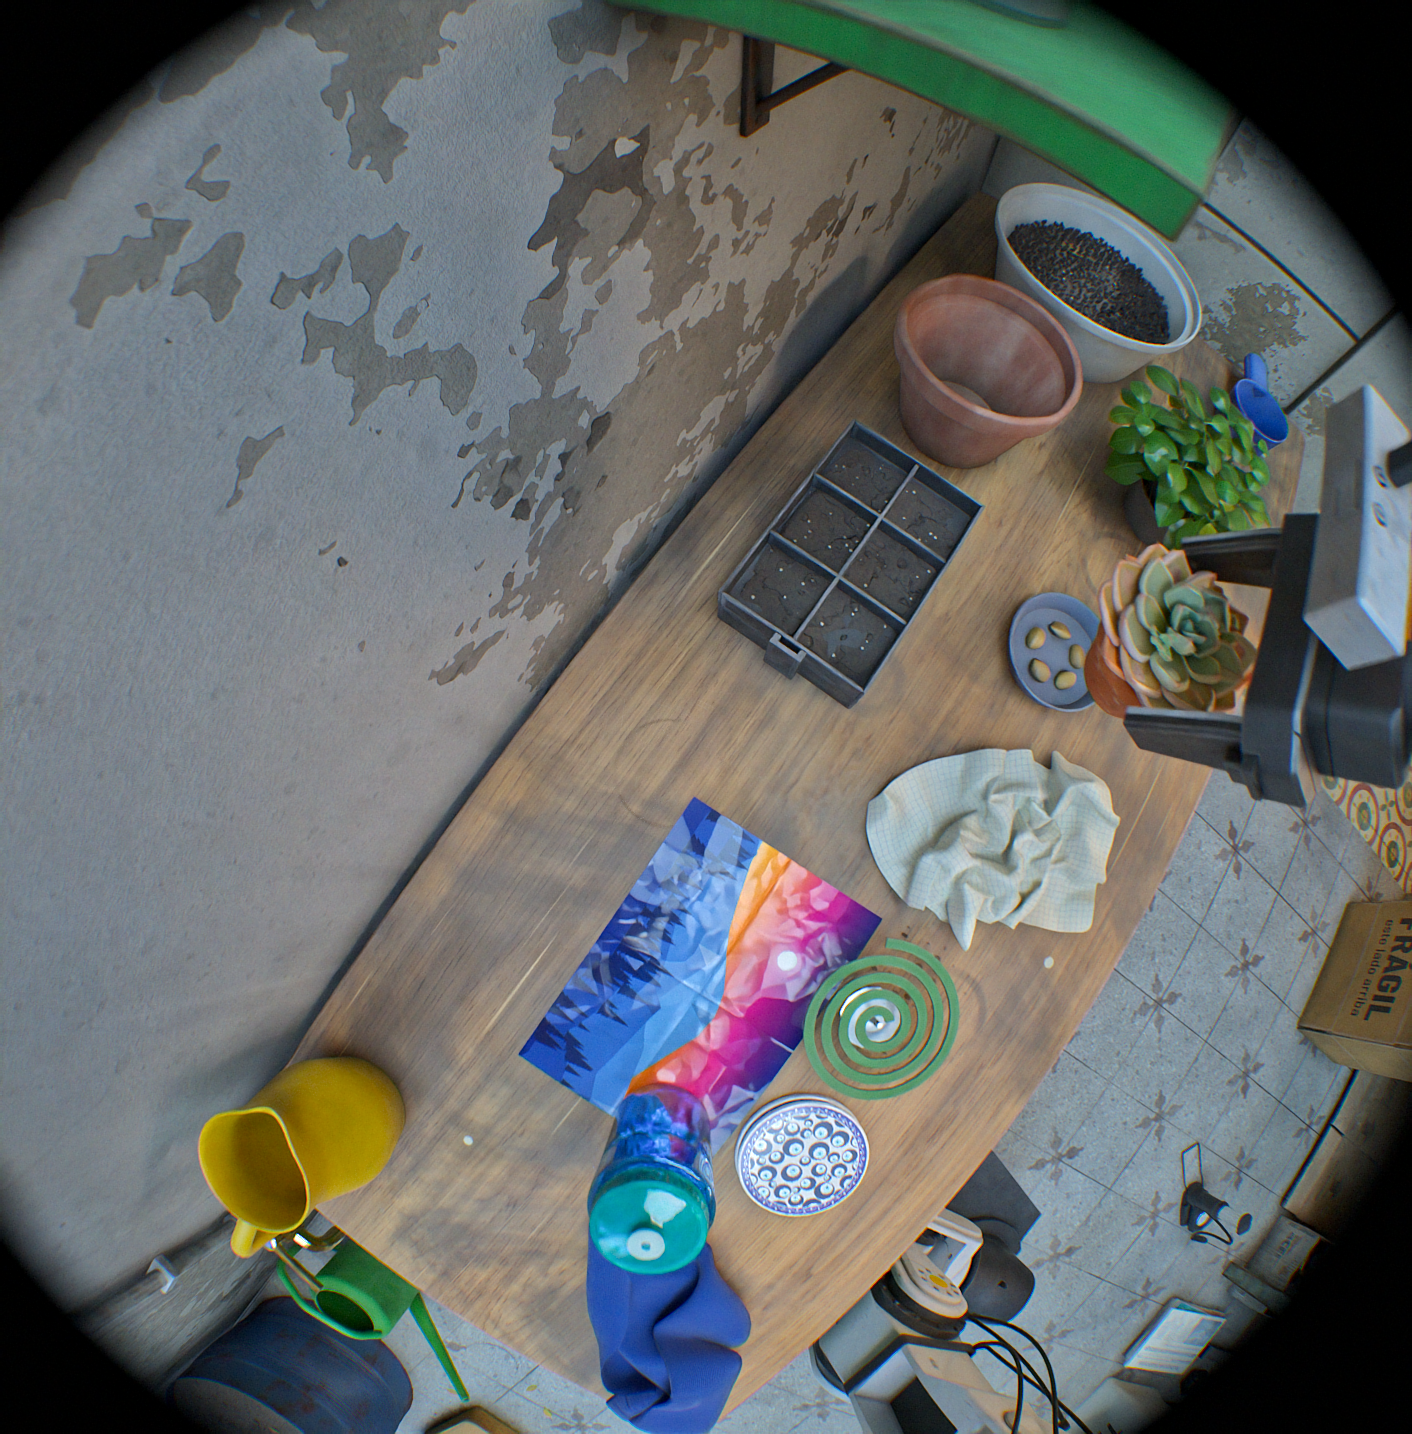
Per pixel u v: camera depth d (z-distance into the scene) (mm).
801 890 542
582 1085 521
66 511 138
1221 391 462
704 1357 438
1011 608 575
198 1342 924
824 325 594
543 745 567
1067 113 114
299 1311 1165
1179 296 535
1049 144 127
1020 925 531
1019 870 509
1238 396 580
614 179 237
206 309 140
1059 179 619
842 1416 1149
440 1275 492
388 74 125
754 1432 1148
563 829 556
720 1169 507
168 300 127
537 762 565
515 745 568
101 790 206
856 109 335
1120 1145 1250
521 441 327
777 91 244
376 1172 441
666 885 546
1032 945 528
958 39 118
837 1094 515
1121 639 265
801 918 538
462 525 332
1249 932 1317
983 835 529
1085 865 515
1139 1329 1136
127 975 271
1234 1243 1160
